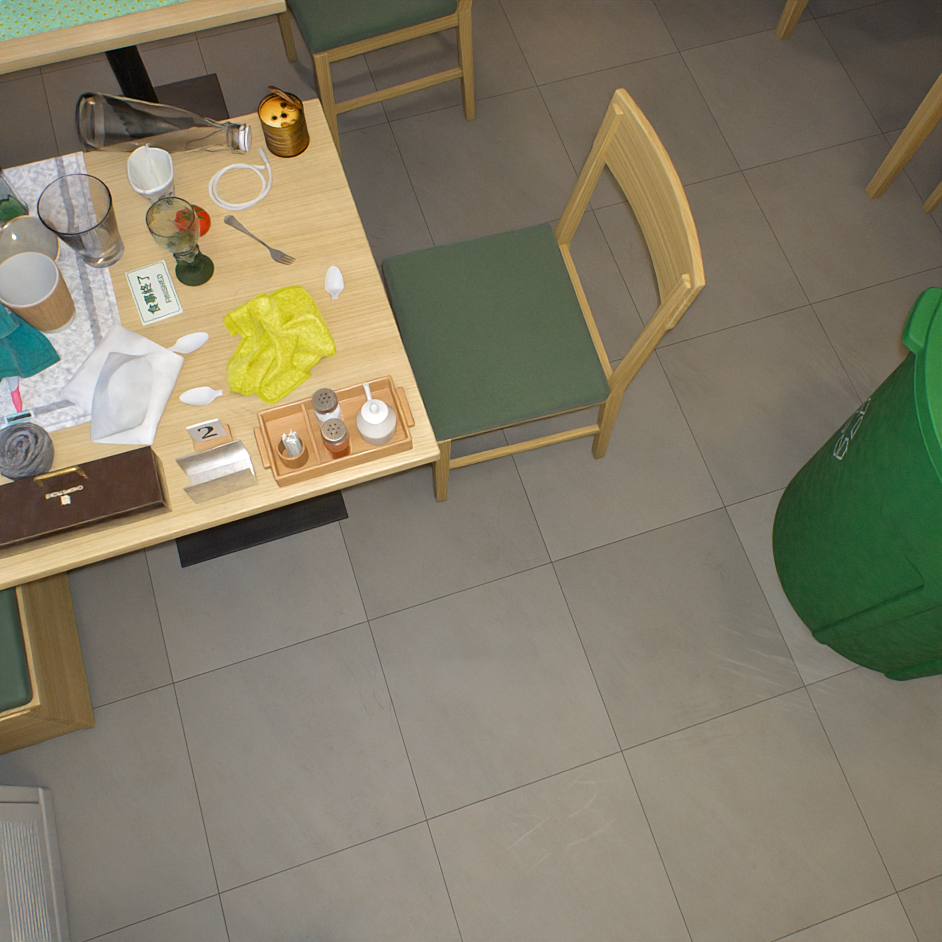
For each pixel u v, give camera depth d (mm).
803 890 1905
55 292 1403
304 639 2053
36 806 1816
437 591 2101
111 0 1746
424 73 2627
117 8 1740
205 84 2571
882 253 2463
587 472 2215
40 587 1841
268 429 1446
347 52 2183
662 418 2272
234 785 1941
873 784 1983
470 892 1884
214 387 1475
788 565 2049
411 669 2038
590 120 2587
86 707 1896
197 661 2029
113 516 1346
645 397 2290
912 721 2033
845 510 1730
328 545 2131
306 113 1672
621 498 2195
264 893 1871
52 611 1867
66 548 1375
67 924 1815
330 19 2115
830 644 2051
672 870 1910
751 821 1949
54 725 1780
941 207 2521
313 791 1942
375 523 2153
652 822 1942
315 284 1548
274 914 1858
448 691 2023
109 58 2173
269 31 2663
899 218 2504
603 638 2076
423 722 1999
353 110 2573
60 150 2494
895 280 2434
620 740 1999
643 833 1934
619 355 2329
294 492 1417
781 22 2674
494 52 2663
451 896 1880
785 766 1991
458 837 1920
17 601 1645
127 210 1587
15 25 1718
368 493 2179
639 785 1967
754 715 2027
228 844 1901
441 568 2120
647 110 2606
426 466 2207
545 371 1816
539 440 2035
